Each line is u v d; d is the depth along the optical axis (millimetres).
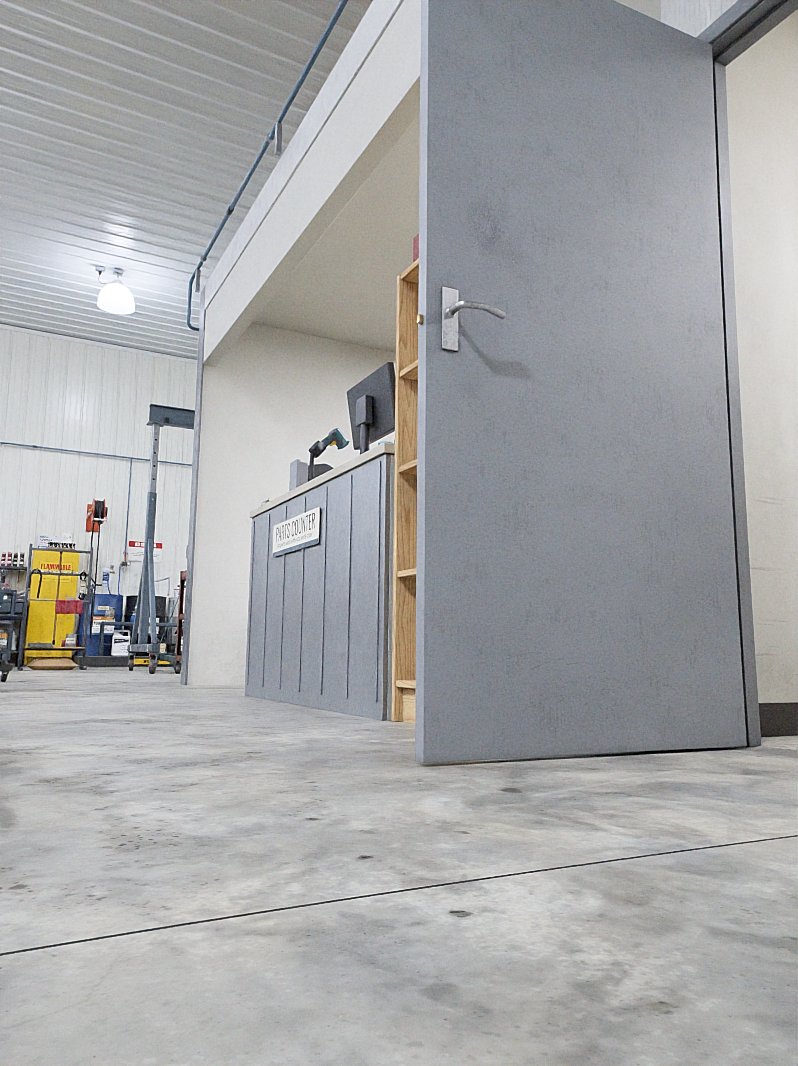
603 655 1889
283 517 3863
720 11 2351
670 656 1980
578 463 1935
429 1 1922
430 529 1729
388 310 5720
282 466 5923
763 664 2405
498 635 1769
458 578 1743
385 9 3157
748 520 2461
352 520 3106
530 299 1938
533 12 2066
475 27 1974
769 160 2746
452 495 1765
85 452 11984
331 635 3201
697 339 2175
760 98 2765
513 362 1890
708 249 2241
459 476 1780
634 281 2100
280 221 4258
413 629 2775
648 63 2231
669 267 2164
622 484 1988
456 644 1719
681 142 2249
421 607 1708
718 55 2400
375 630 2825
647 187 2167
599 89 2135
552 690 1812
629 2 2508
